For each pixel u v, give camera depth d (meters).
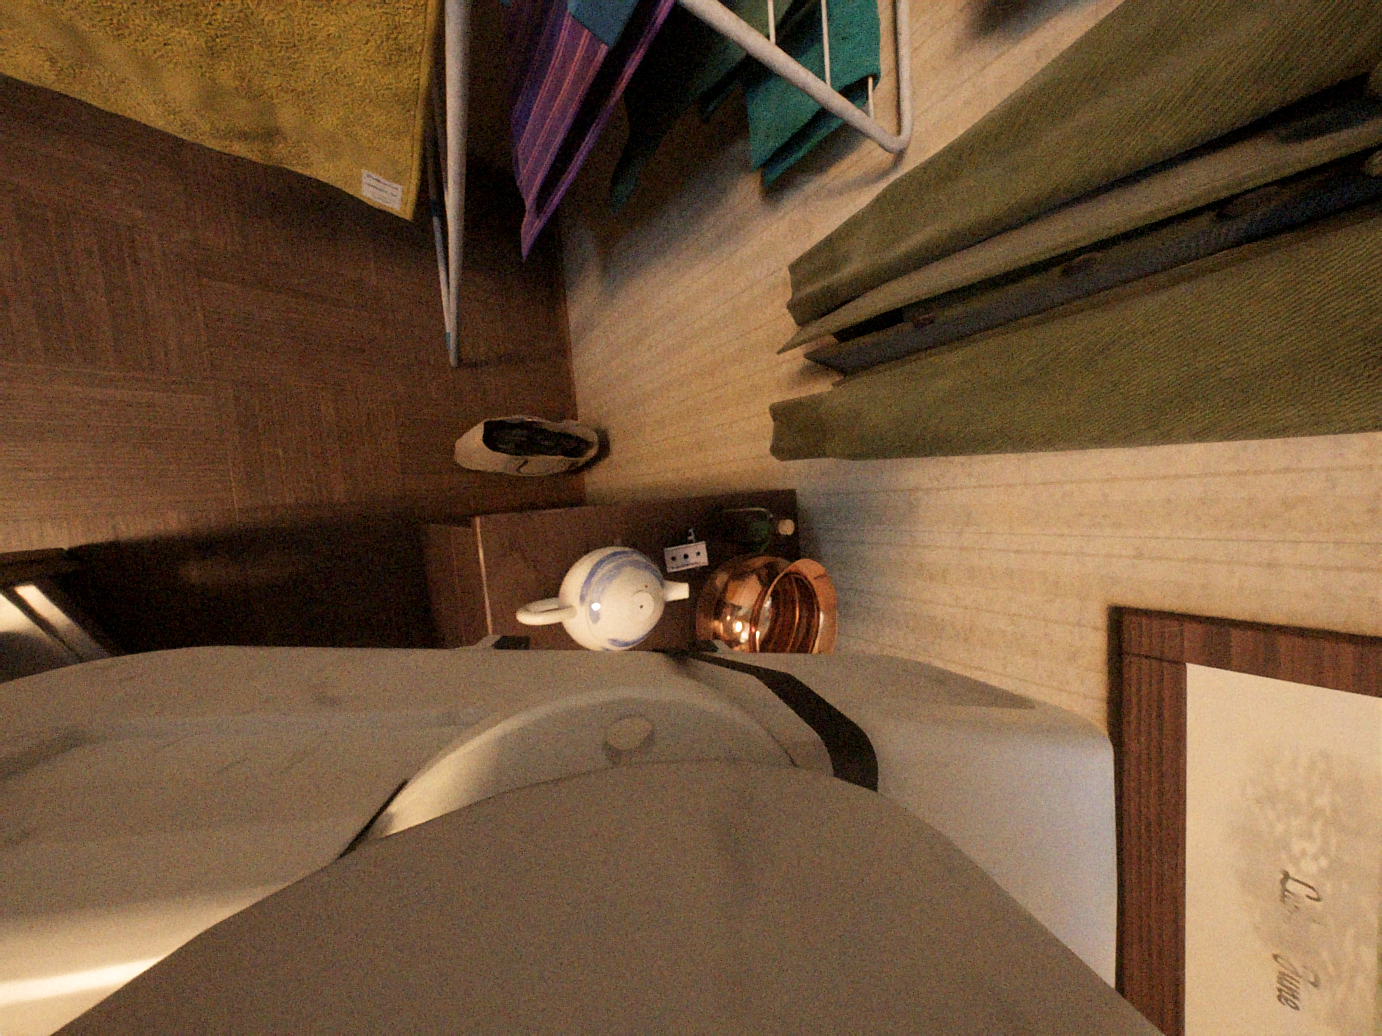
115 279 0.588
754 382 0.572
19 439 0.534
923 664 0.112
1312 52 0.145
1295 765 0.248
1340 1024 0.246
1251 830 0.264
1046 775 0.055
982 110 0.342
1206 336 0.173
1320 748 0.241
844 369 0.375
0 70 0.323
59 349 0.555
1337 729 0.236
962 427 0.249
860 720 0.055
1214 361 0.174
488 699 0.068
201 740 0.053
